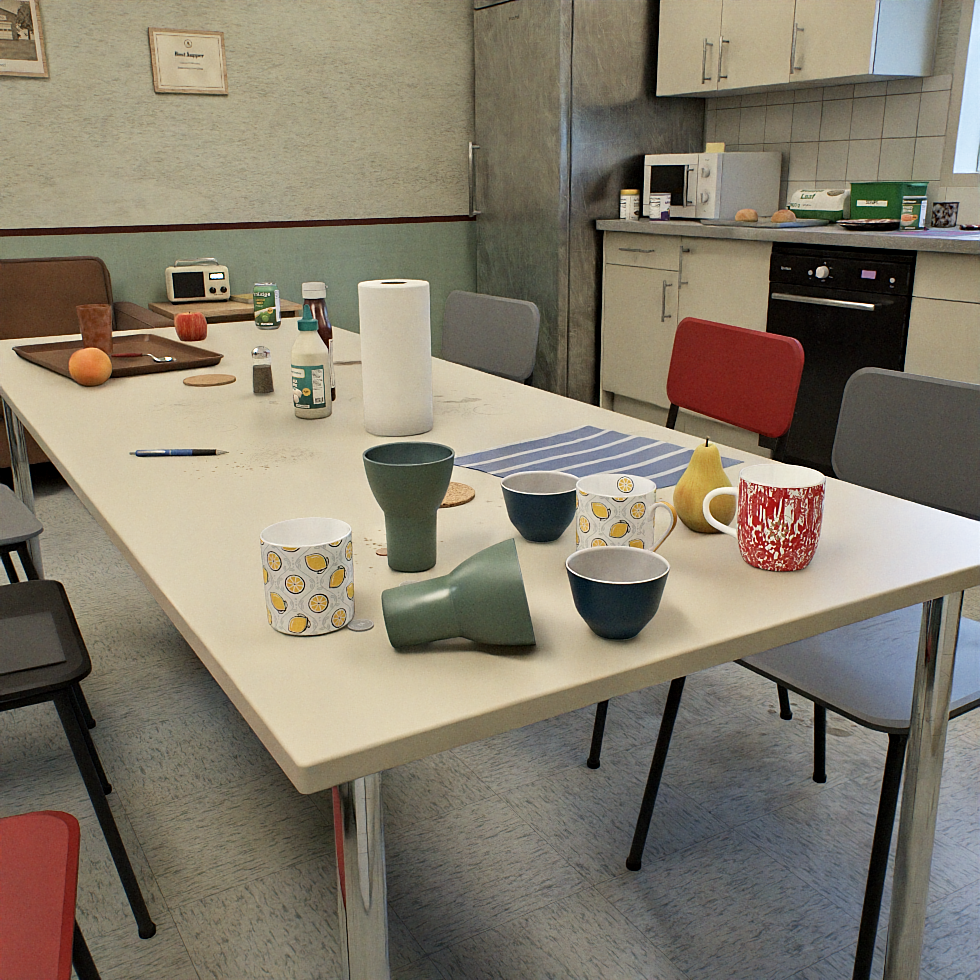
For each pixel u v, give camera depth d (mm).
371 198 5036
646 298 4474
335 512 1260
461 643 908
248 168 4711
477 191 5110
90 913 1690
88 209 4420
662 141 4741
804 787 2003
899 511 1241
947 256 3224
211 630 940
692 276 4208
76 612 2835
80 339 2583
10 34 4120
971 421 1603
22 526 2129
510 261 4949
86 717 2236
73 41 4248
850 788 2000
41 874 1077
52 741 2197
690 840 1849
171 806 1966
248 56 4598
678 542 1146
